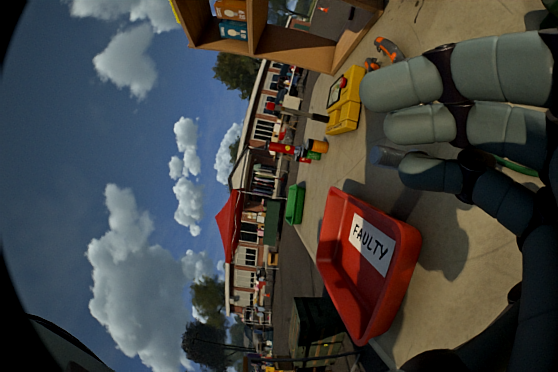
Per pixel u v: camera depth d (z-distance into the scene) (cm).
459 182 5.4
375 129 31.1
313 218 56.9
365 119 35.4
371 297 21.7
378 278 21.7
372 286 22.3
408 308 15.7
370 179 29.9
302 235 66.9
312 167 70.2
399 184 22.9
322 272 30.8
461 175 5.4
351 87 36.9
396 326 16.1
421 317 13.7
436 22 18.8
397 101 5.0
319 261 34.4
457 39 15.7
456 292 11.5
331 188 34.2
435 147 18.2
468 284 10.8
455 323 10.2
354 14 49.5
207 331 2133.9
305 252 347.3
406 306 16.1
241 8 38.0
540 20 6.3
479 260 10.7
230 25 45.1
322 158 59.3
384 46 26.4
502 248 9.3
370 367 96.6
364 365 103.5
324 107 69.8
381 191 26.3
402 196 21.9
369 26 39.0
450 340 9.7
